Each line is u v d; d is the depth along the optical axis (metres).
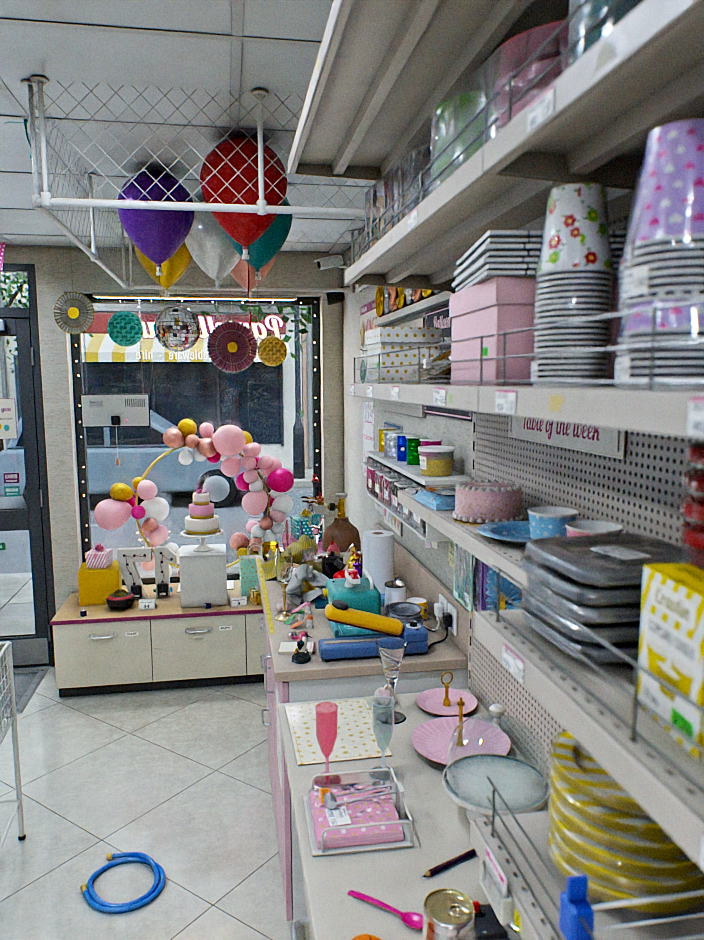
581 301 0.773
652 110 0.685
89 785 3.116
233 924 2.317
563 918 0.714
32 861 2.625
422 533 2.214
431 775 1.581
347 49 1.153
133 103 1.996
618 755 0.580
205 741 3.491
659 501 1.227
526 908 0.793
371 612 2.440
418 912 1.175
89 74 1.805
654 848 0.758
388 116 1.448
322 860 1.303
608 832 0.782
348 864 1.292
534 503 1.564
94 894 2.413
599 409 0.595
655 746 0.565
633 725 0.587
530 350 0.943
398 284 1.840
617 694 0.675
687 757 0.562
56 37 1.609
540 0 1.007
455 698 1.955
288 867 2.179
